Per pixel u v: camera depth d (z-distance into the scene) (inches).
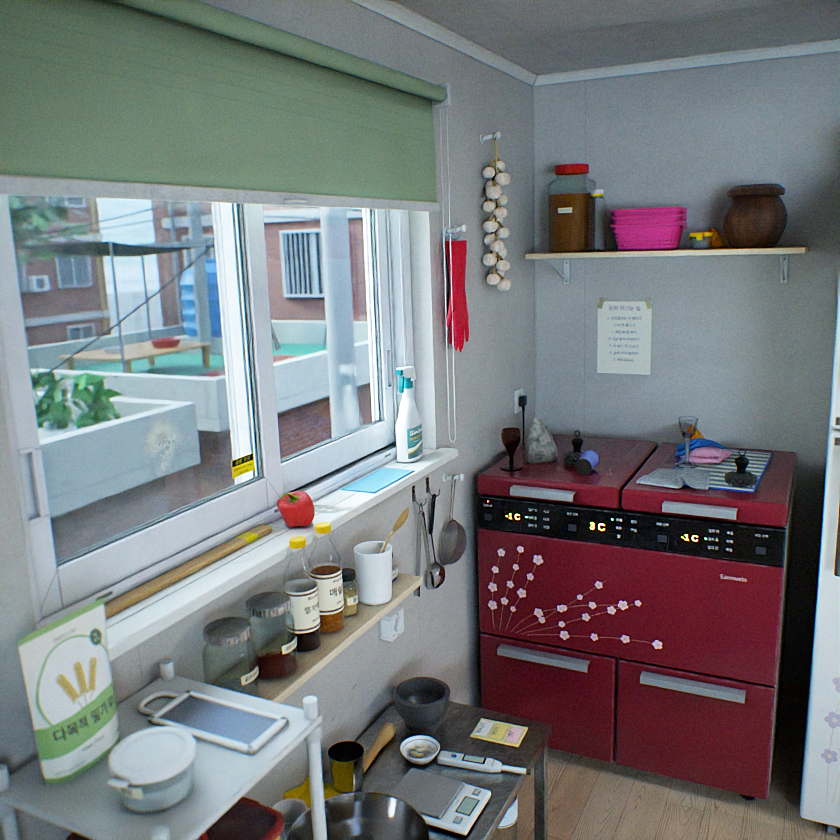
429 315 93.85
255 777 46.06
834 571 83.72
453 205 97.05
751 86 106.11
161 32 53.58
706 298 113.96
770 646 91.10
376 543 77.83
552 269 122.92
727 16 88.57
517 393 120.01
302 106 67.84
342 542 79.26
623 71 112.33
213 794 44.53
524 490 99.27
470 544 108.42
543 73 116.53
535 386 127.89
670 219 105.97
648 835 93.42
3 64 43.39
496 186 101.93
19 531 47.02
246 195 61.61
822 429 110.65
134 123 51.82
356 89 75.40
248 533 68.76
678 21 90.17
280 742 49.12
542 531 100.77
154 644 57.34
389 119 80.99
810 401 110.62
